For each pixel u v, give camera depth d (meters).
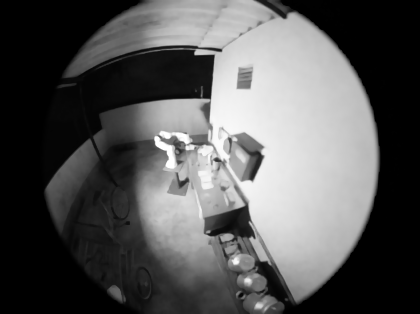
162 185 2.301
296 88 0.417
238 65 0.890
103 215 1.288
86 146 1.631
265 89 0.669
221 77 1.343
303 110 0.423
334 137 0.271
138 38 0.489
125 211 1.555
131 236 1.195
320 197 0.357
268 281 0.551
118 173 2.374
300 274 0.285
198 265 1.041
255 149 0.808
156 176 2.515
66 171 0.852
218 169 1.643
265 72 0.603
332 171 0.295
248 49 0.653
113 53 0.563
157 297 0.470
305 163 0.470
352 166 0.179
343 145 0.225
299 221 0.478
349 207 0.164
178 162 1.993
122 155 3.120
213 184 1.387
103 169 2.373
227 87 1.244
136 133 3.201
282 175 0.661
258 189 0.949
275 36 0.336
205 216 1.000
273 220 0.733
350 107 0.143
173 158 1.770
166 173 2.649
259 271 0.695
